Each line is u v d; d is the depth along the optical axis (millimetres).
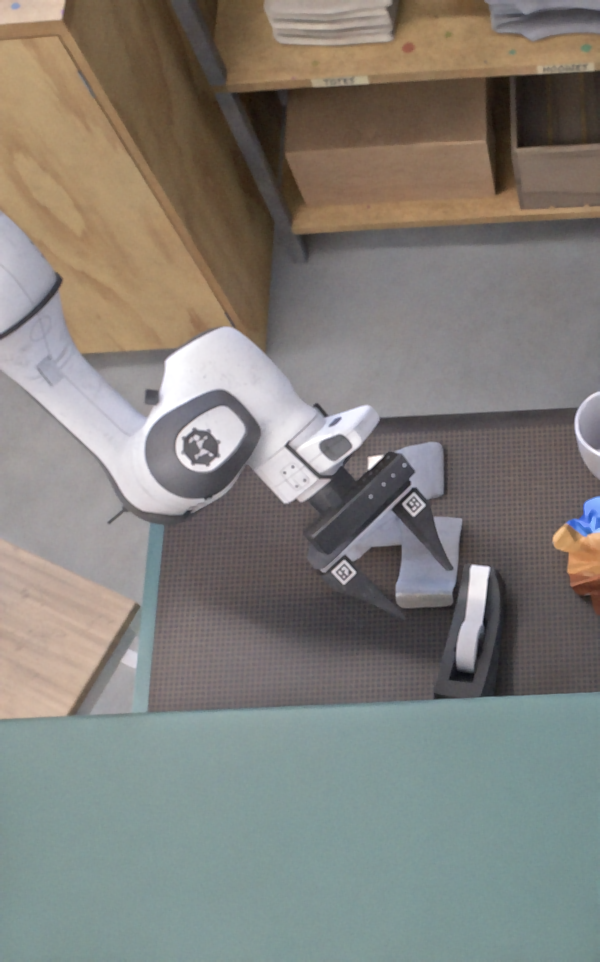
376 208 2346
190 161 1990
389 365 2363
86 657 1298
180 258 2032
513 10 1959
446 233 2463
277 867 903
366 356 2372
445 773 922
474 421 1363
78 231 1948
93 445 1116
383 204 2348
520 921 883
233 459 1060
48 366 1068
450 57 1959
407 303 2410
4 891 903
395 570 1302
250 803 920
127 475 1096
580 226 2457
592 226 2456
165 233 1964
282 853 906
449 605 1285
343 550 1156
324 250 2460
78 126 1713
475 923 884
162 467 1034
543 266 2428
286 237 2366
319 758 929
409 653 1270
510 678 1257
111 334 2253
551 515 1318
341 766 927
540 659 1263
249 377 1083
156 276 2079
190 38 1861
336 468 1140
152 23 1839
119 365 2387
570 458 1340
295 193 2365
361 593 1173
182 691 1265
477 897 890
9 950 889
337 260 2451
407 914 888
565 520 1315
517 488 1330
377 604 1185
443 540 1299
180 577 1309
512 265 2431
